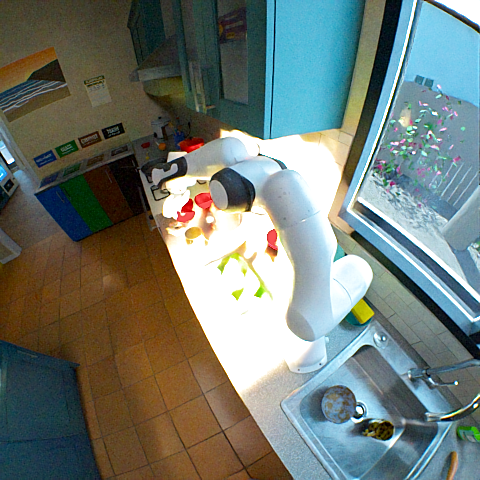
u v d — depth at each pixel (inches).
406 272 20.70
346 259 16.28
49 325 55.53
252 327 26.22
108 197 81.17
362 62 14.60
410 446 13.98
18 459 12.64
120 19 46.91
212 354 53.22
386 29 10.56
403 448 14.50
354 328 24.91
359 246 26.24
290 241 14.05
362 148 19.89
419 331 20.03
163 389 45.55
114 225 94.01
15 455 12.64
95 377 45.61
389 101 16.30
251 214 42.62
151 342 55.21
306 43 11.65
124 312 61.96
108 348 52.64
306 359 20.51
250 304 28.25
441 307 16.82
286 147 31.36
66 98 56.25
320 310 12.84
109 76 60.66
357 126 19.09
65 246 84.51
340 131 21.11
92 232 86.83
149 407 41.64
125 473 27.92
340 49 13.14
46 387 30.32
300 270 14.09
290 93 14.50
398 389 19.50
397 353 21.30
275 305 28.40
